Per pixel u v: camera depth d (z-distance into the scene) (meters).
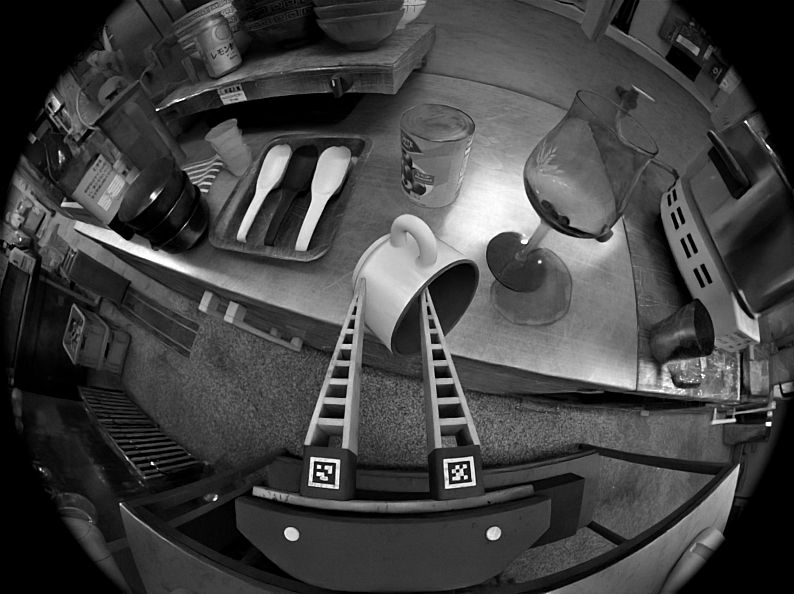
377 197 0.307
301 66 0.238
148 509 0.204
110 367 0.867
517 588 0.168
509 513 0.066
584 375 0.228
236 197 0.280
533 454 0.862
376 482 0.725
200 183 0.326
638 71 0.235
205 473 0.796
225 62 0.243
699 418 0.782
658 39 0.634
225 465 0.840
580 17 0.197
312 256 0.240
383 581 0.050
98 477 0.332
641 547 0.138
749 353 0.133
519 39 0.311
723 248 0.150
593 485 0.661
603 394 0.682
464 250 0.279
